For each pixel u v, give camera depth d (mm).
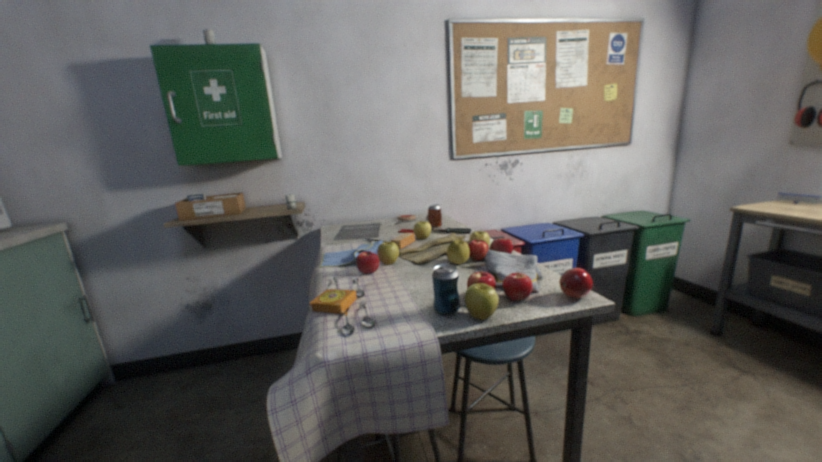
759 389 1488
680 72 2168
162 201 1718
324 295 905
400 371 710
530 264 1000
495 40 1859
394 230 1669
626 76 2077
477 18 1828
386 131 1869
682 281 2375
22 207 1599
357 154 1866
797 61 1680
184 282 1835
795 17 1667
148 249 1758
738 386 1513
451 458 1272
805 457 1178
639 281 2061
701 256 2235
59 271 1580
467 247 1128
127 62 1551
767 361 1655
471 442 1333
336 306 846
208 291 1873
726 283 1794
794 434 1266
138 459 1368
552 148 2084
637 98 2147
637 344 1858
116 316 1803
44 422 1408
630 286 2103
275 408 658
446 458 1274
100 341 1787
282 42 1662
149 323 1848
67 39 1487
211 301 1890
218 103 1519
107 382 1839
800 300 1546
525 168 2100
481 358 1108
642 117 2188
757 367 1620
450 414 1477
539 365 1748
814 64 1609
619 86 2084
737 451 1217
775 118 1787
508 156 2057
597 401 1488
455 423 1428
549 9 1897
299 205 1745
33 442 1349
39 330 1438
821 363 1615
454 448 1312
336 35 1705
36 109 1522
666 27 2073
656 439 1287
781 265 1578
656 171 2312
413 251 1298
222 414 1575
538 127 2035
